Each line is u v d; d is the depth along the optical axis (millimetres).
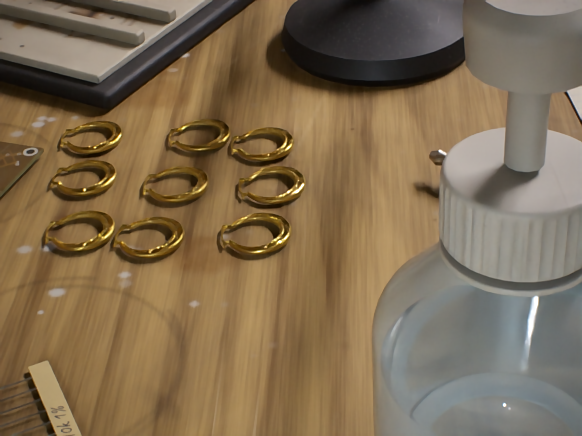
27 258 384
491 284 223
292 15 493
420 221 388
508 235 215
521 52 196
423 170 414
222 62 489
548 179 219
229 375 333
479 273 223
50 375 334
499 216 213
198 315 355
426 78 466
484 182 220
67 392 331
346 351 338
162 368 337
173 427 317
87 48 479
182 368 336
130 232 393
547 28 193
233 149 428
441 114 444
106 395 329
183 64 490
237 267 374
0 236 395
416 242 379
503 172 222
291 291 362
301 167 420
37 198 413
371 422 314
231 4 518
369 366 332
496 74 201
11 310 362
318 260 374
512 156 219
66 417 320
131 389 330
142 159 430
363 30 468
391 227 387
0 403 329
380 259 373
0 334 353
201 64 489
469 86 461
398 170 414
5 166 424
